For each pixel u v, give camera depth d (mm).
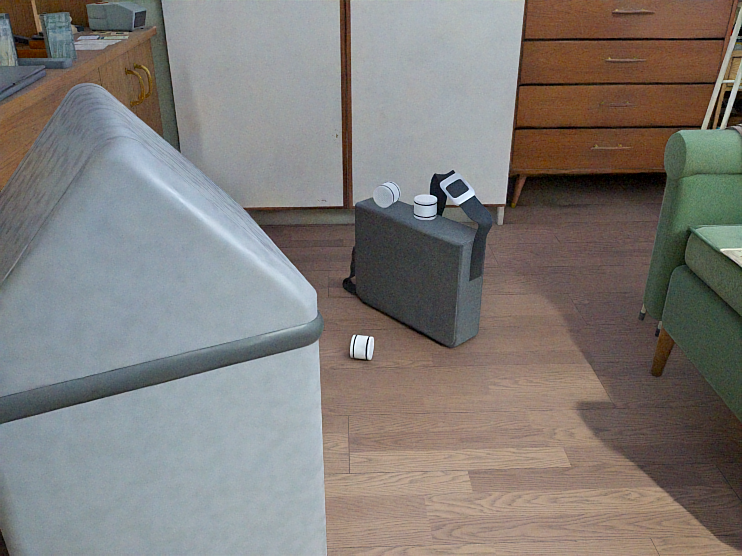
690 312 1478
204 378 738
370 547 1265
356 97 2395
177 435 753
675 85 2579
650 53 2522
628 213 2767
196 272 684
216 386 749
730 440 1532
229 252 691
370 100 2401
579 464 1462
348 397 1672
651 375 1756
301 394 807
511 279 2241
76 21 2221
